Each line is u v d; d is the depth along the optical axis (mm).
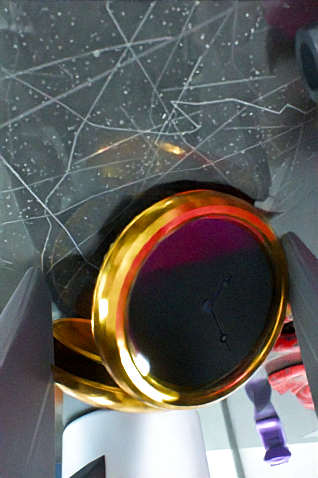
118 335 87
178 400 96
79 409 217
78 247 114
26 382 94
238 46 77
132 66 76
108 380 133
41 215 102
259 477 608
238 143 95
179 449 209
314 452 526
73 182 96
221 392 102
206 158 97
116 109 83
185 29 73
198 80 81
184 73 79
